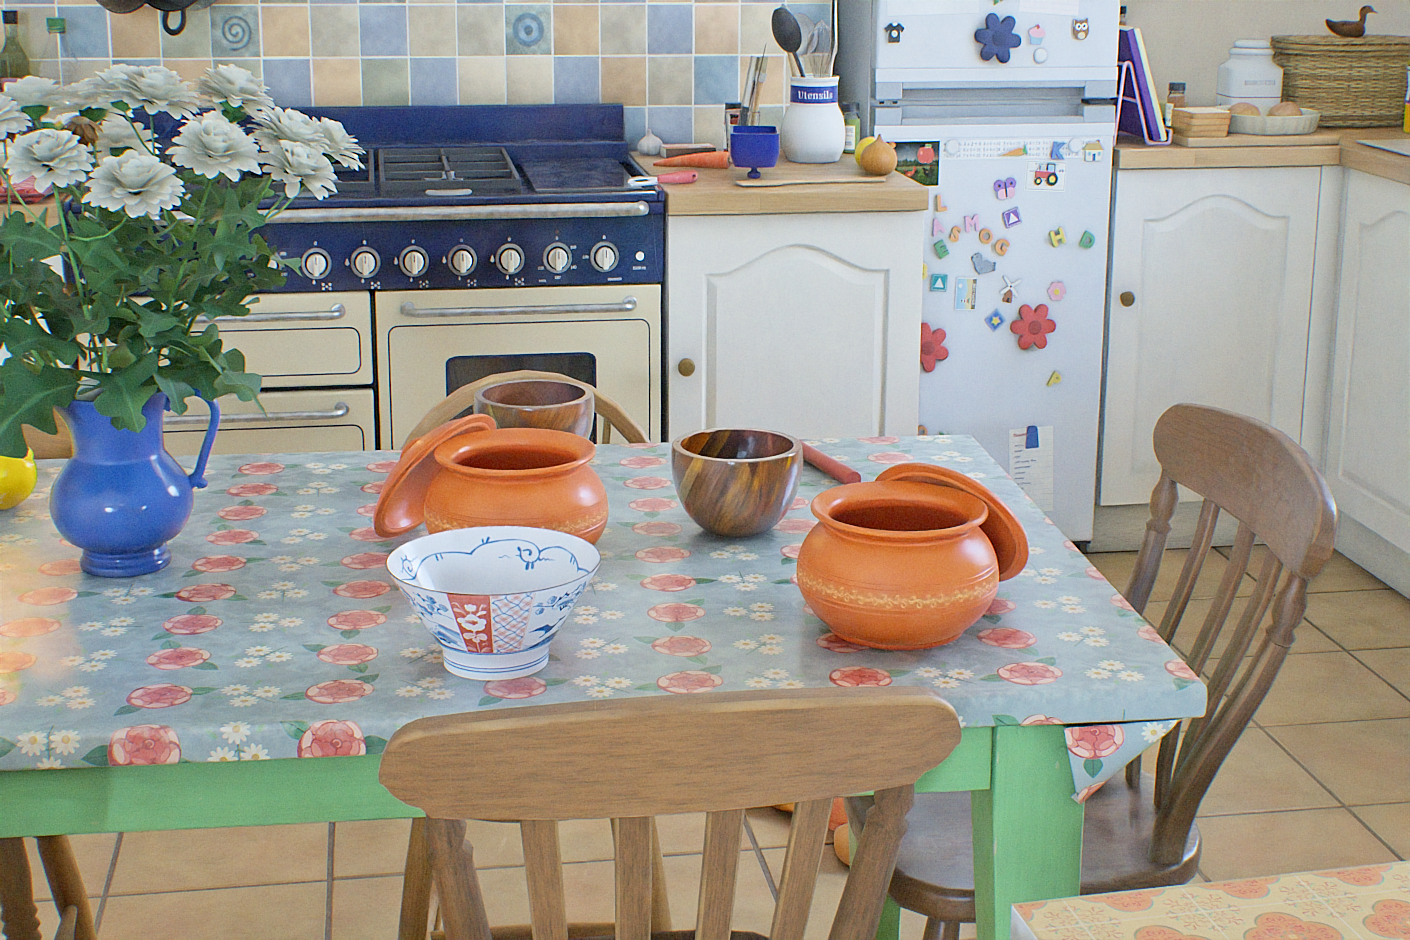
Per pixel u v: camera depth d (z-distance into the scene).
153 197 1.851
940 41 4.370
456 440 2.201
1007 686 1.851
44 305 2.031
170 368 2.068
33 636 1.958
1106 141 4.486
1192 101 5.126
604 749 1.511
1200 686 1.857
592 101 4.377
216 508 2.364
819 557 1.937
